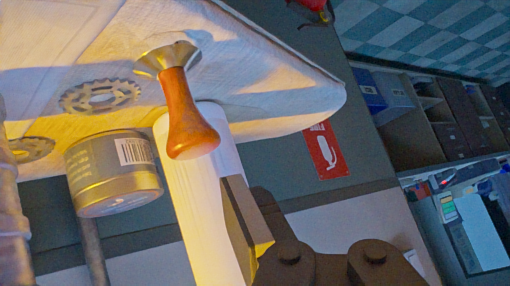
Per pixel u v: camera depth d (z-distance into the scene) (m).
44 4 0.260
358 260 0.096
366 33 2.733
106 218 0.756
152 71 0.343
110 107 0.420
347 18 2.454
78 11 0.276
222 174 0.449
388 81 3.208
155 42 0.328
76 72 0.345
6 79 0.320
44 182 0.711
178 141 0.318
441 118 3.794
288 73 0.491
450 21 3.002
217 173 0.447
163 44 0.328
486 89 4.782
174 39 0.331
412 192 7.628
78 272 0.690
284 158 1.151
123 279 0.733
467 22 3.126
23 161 0.468
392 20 2.676
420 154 3.368
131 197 0.486
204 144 0.324
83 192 0.460
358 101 1.563
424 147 3.343
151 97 0.432
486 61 4.305
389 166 1.522
